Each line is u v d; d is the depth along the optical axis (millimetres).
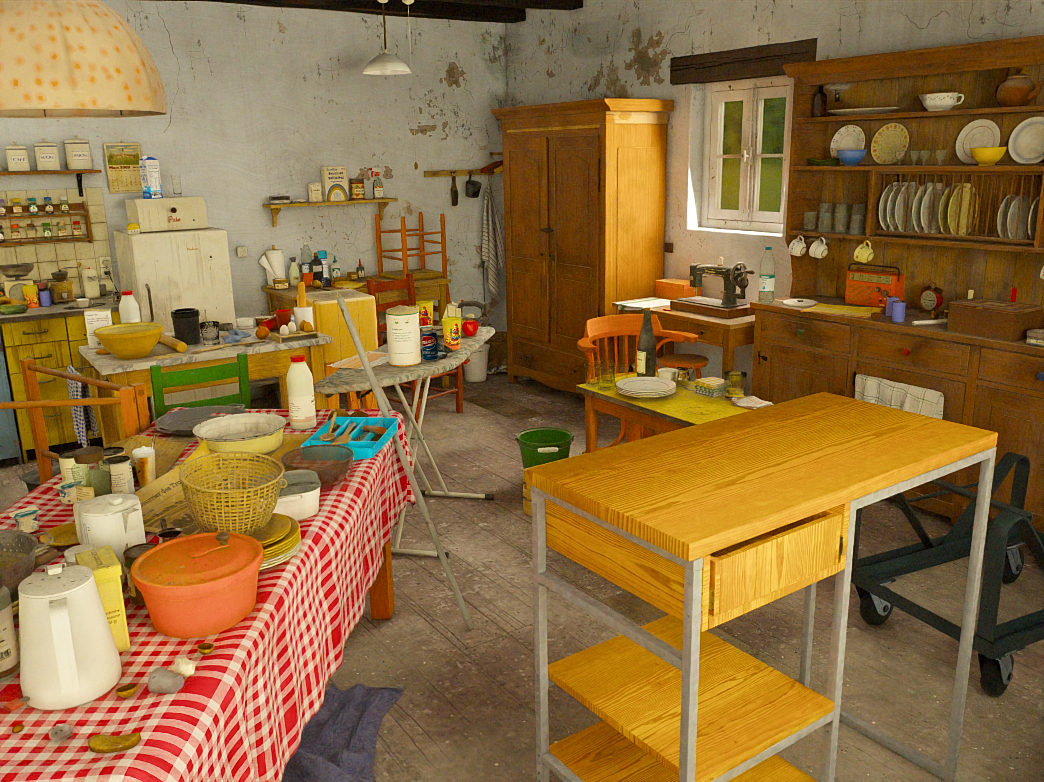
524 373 6531
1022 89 3667
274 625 1839
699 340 5044
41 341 5043
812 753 2539
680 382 3760
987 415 3755
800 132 4562
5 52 1461
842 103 4565
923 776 2438
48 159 5225
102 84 1521
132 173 5635
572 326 5920
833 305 4460
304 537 2170
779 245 5063
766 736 1864
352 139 6408
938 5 4101
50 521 2329
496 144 7075
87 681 1534
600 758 2144
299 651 2035
